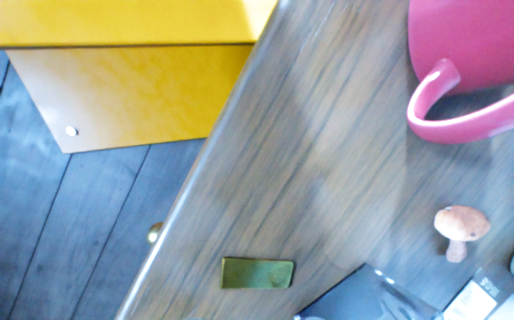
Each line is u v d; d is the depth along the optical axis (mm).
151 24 214
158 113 684
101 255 812
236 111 118
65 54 573
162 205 808
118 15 205
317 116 132
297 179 145
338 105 133
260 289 172
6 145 618
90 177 707
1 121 596
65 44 202
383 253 200
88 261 807
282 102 123
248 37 241
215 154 123
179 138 728
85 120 637
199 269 149
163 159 750
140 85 644
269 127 126
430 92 131
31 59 559
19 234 710
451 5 106
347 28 118
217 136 120
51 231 733
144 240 839
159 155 742
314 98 128
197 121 724
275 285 172
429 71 132
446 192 194
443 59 122
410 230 199
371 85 135
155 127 696
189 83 678
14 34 190
